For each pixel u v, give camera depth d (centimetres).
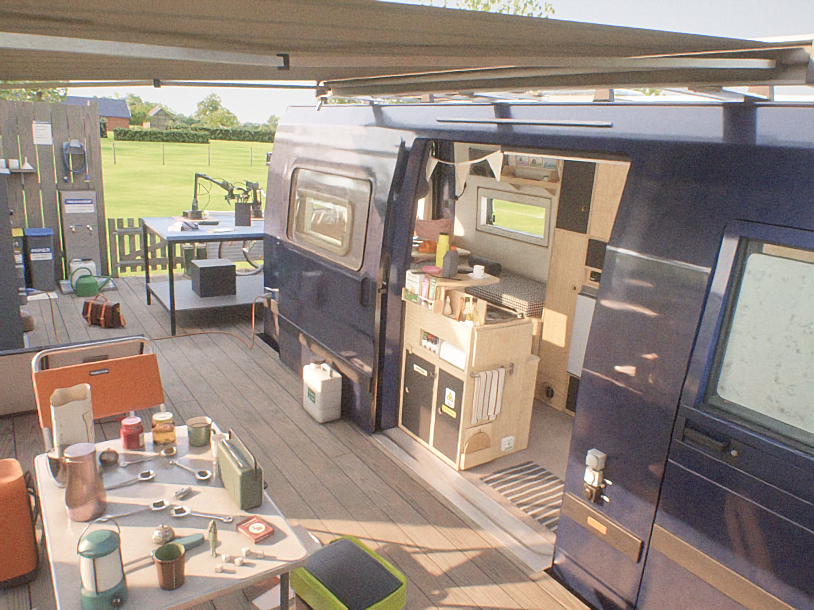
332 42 146.8
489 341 322.8
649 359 215.1
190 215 585.5
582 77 229.2
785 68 170.1
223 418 381.7
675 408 207.2
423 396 359.9
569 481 251.9
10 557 226.4
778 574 183.1
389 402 377.7
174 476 192.3
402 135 346.6
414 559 265.3
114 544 134.4
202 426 209.0
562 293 413.1
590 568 247.1
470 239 574.5
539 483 331.2
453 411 336.6
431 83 306.5
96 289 625.5
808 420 179.5
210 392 417.4
